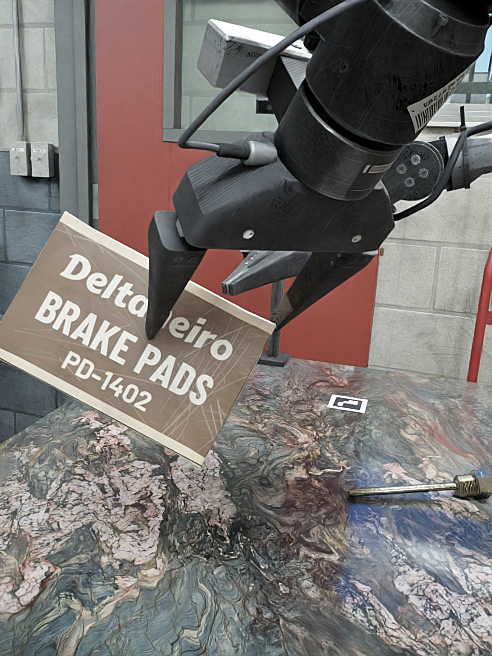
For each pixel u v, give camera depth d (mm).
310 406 975
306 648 479
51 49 1992
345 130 255
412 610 528
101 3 1765
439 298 1777
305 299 389
